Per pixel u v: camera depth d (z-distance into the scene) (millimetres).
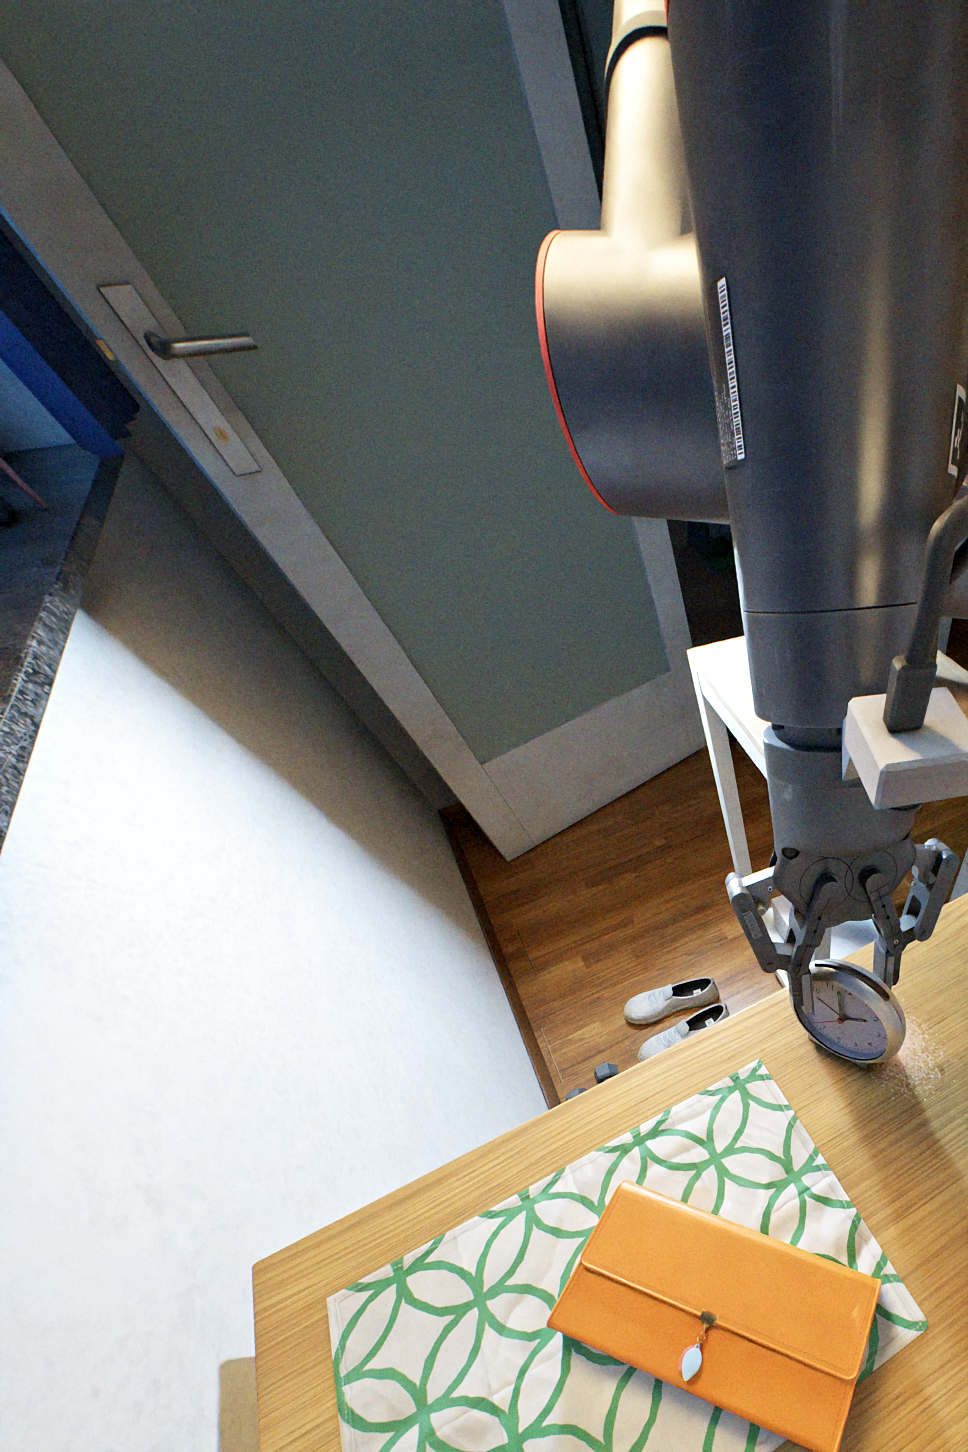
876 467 131
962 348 128
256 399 806
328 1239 326
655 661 1560
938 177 104
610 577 1331
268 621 1074
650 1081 381
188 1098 370
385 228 802
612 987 1339
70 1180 283
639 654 1510
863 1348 270
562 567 1240
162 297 701
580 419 206
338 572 968
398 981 764
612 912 1476
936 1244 321
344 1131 498
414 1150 584
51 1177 277
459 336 918
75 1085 310
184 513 957
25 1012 306
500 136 829
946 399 130
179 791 536
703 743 1872
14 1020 298
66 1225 272
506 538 1131
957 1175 343
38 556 520
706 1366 269
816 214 104
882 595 152
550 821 1600
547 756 1472
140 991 380
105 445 567
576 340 190
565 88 840
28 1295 246
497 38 778
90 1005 342
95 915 378
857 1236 323
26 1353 236
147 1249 300
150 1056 361
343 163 747
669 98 168
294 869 662
